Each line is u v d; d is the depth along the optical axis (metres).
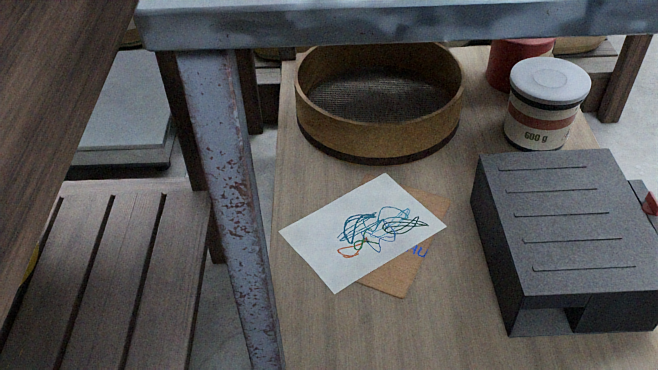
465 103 1.136
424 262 0.874
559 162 0.867
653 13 0.369
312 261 0.875
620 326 0.770
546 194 0.823
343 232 0.912
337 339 0.789
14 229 0.351
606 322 0.762
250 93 1.432
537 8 0.365
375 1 0.363
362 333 0.794
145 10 0.364
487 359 0.762
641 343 0.771
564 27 0.375
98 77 0.486
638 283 0.716
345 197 0.966
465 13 0.367
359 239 0.901
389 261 0.872
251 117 1.484
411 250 0.885
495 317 0.805
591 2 0.363
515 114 1.001
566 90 0.954
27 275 0.946
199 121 0.442
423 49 1.150
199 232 1.005
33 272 0.973
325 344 0.784
